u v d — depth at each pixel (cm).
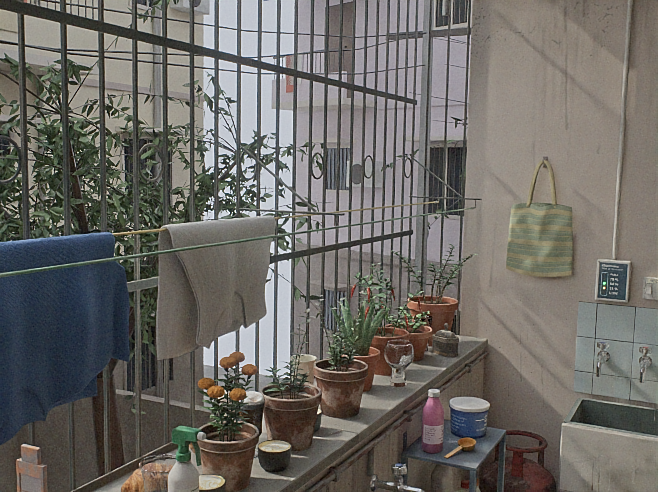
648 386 308.9
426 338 295.2
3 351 126.5
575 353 321.5
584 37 308.2
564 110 314.5
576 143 313.5
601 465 281.8
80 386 143.2
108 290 150.5
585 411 319.5
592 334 317.2
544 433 330.9
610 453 279.9
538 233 318.4
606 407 315.3
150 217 685.2
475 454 248.9
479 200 334.7
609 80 305.3
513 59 322.2
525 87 320.9
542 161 317.5
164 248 171.2
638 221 305.2
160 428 927.2
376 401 244.2
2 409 126.9
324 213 206.5
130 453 954.2
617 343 312.9
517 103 323.1
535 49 317.6
